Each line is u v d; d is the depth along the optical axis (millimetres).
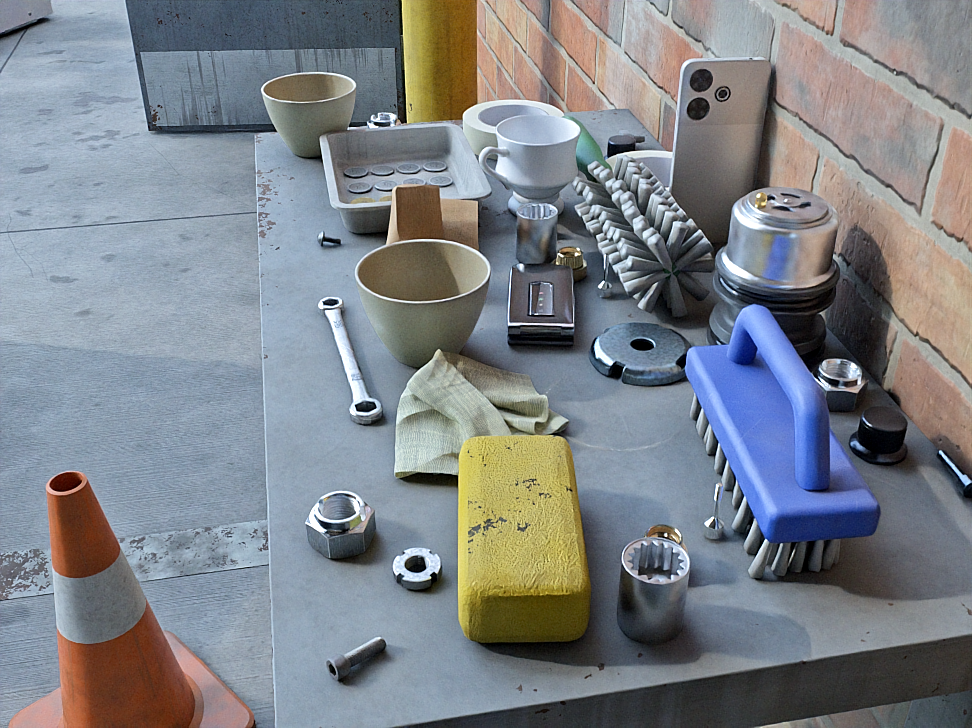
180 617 1751
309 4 3414
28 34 4640
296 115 1104
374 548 634
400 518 657
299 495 675
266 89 1143
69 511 1308
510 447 643
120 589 1385
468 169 1059
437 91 1636
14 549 1888
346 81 1163
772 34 893
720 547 635
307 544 637
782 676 571
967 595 602
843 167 801
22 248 2889
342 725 527
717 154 932
